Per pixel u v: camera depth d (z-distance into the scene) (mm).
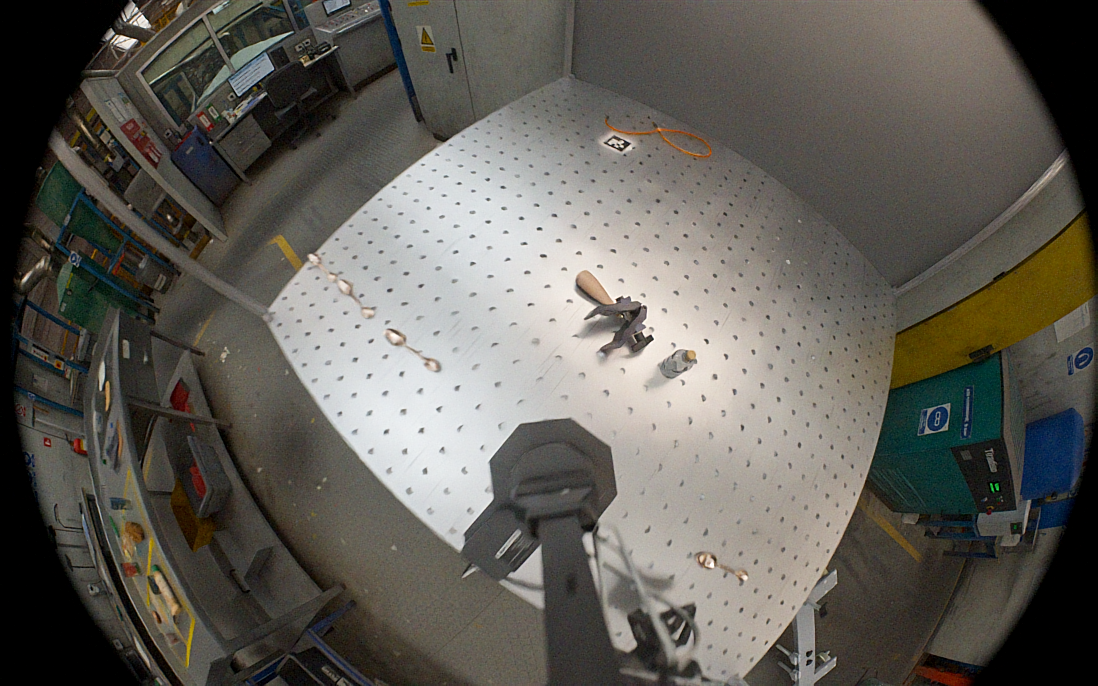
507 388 531
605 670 100
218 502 846
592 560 435
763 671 805
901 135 329
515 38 896
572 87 873
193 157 1239
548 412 519
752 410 523
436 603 1030
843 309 606
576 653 116
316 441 1257
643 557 436
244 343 1410
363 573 1048
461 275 602
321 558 1045
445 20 911
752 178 741
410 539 1137
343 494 1181
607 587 417
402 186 689
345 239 635
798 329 582
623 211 665
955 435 490
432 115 1678
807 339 574
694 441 505
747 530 445
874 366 555
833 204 654
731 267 626
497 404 522
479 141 747
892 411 961
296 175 1923
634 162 727
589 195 679
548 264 613
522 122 780
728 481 479
